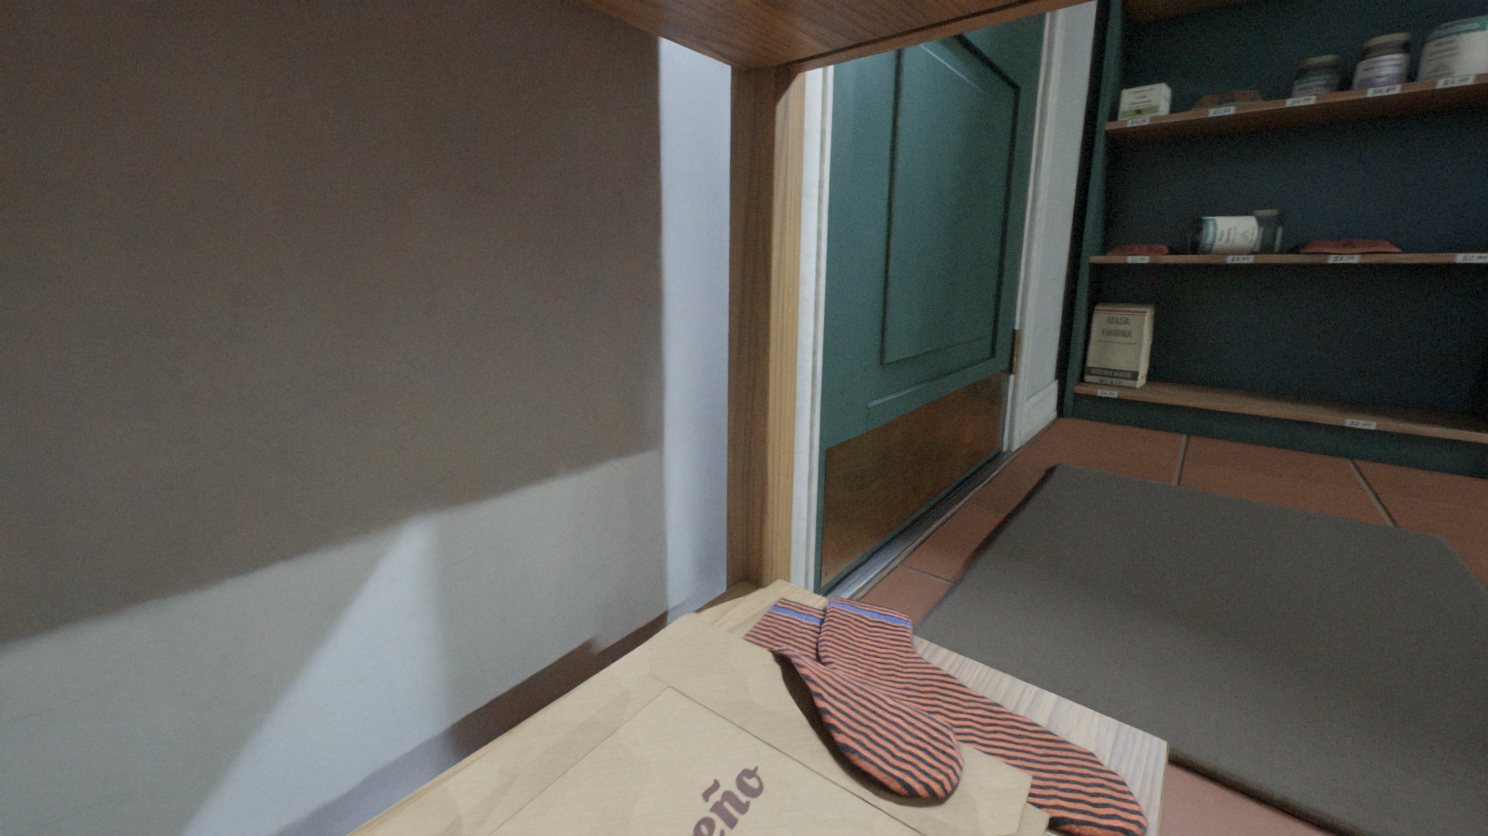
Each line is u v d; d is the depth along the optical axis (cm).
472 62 33.9
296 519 30.0
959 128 95.3
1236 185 163.7
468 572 37.6
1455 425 130.9
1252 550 91.5
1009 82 113.4
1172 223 173.9
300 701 31.1
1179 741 53.7
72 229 22.9
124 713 25.9
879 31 36.9
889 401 86.2
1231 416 151.6
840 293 71.0
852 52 41.1
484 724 39.9
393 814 30.0
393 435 33.1
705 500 55.3
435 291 33.9
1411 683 62.1
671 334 49.1
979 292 113.9
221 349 26.9
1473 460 126.5
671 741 29.9
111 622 25.2
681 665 35.6
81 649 24.6
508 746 29.6
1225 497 111.7
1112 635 69.9
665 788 27.2
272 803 30.7
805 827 25.4
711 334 53.0
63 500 23.7
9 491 22.5
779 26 36.3
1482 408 137.4
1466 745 54.0
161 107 24.4
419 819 25.6
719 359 54.3
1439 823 45.9
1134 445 148.1
